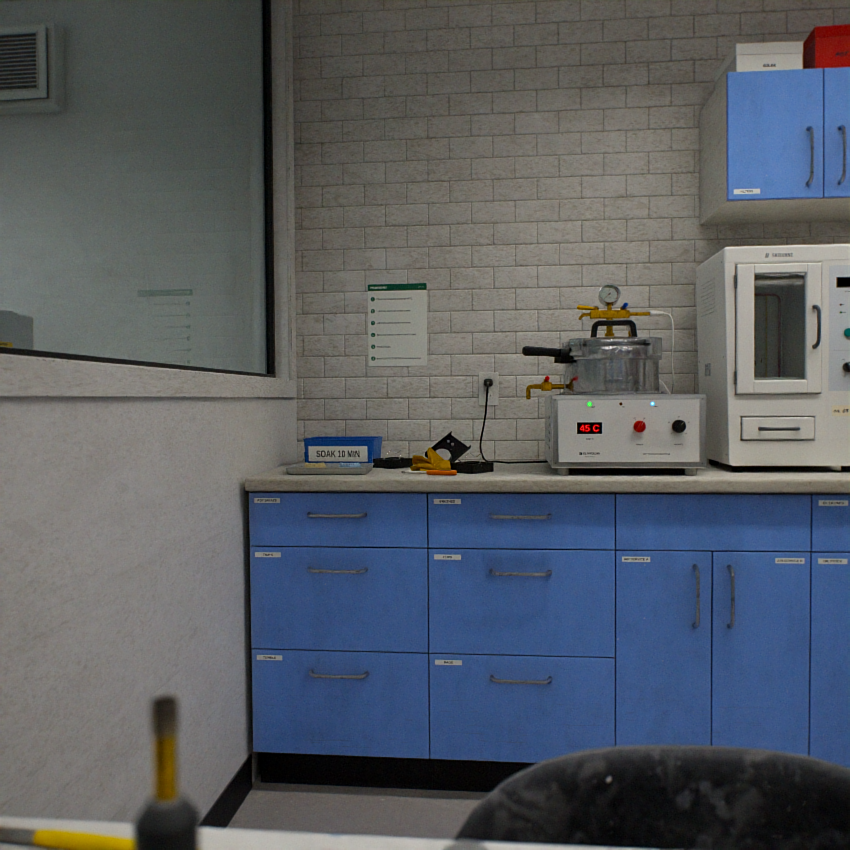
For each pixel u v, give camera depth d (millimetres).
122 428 1519
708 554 2076
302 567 2190
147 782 1613
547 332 2690
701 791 585
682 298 2641
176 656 1761
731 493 2083
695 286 2635
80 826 537
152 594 1644
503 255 2697
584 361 2198
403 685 2171
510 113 2682
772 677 2069
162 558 1693
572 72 2656
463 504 2139
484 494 2132
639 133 2639
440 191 2713
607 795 585
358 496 2168
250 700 2267
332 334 2767
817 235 2590
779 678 2067
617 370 2160
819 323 2110
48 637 1268
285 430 2647
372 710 2182
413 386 2742
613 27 2638
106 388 1436
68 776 1321
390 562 2164
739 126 2280
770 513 2057
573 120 2660
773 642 2066
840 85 2248
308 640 2195
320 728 2199
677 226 2635
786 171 2271
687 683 2092
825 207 2384
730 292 2176
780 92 2266
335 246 2756
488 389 2626
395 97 2720
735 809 579
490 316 2708
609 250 2661
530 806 579
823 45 2311
